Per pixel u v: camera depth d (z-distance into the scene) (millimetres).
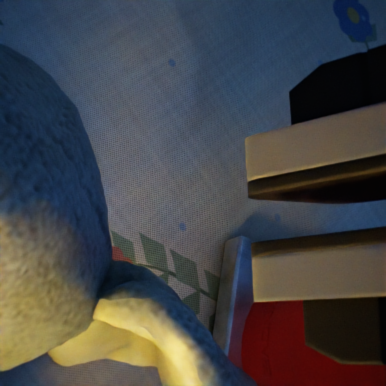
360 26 571
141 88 444
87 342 243
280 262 86
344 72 86
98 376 385
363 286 78
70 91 417
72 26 428
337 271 80
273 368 395
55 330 191
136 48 449
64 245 183
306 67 527
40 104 189
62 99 205
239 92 485
